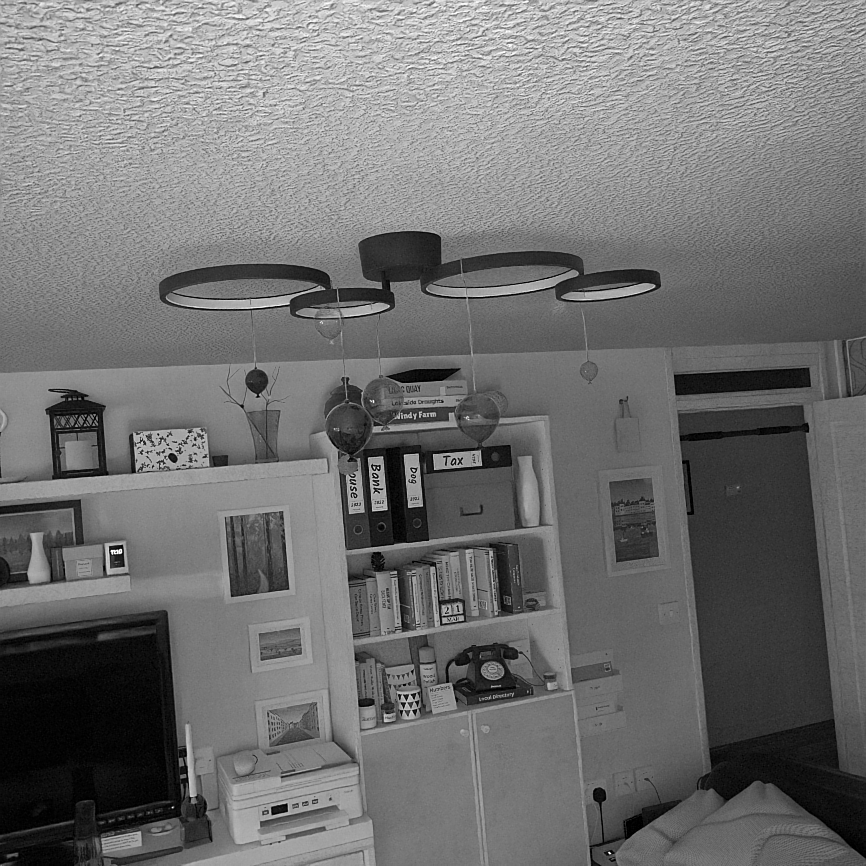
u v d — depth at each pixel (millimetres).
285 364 3216
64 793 2694
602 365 3691
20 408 2896
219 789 2925
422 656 3160
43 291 1789
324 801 2780
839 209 1676
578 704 3545
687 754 3721
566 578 3569
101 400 2986
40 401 2919
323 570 3161
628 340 3454
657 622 3709
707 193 1491
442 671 3335
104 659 2757
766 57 974
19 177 1143
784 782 2668
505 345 3283
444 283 2052
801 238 1899
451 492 3119
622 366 3725
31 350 2491
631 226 1670
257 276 1423
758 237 1854
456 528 3118
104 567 2904
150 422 3038
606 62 952
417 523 3128
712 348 3876
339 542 2954
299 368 3234
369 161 1195
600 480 3628
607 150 1233
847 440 3909
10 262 1549
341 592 2966
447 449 3398
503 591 3254
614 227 1666
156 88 922
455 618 3102
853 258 2174
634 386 3740
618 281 1592
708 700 5687
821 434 4040
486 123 1096
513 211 1499
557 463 3587
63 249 1496
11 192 1196
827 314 3187
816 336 3898
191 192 1260
